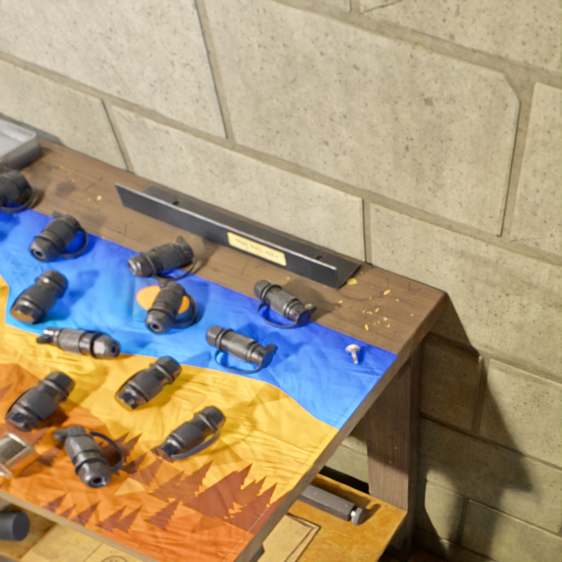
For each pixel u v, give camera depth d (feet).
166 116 3.424
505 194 2.931
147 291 3.307
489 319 3.468
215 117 3.293
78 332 2.995
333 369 3.108
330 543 4.741
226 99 3.203
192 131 3.438
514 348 3.541
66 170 3.755
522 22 2.445
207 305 3.282
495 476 4.439
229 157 3.430
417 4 2.551
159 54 3.184
